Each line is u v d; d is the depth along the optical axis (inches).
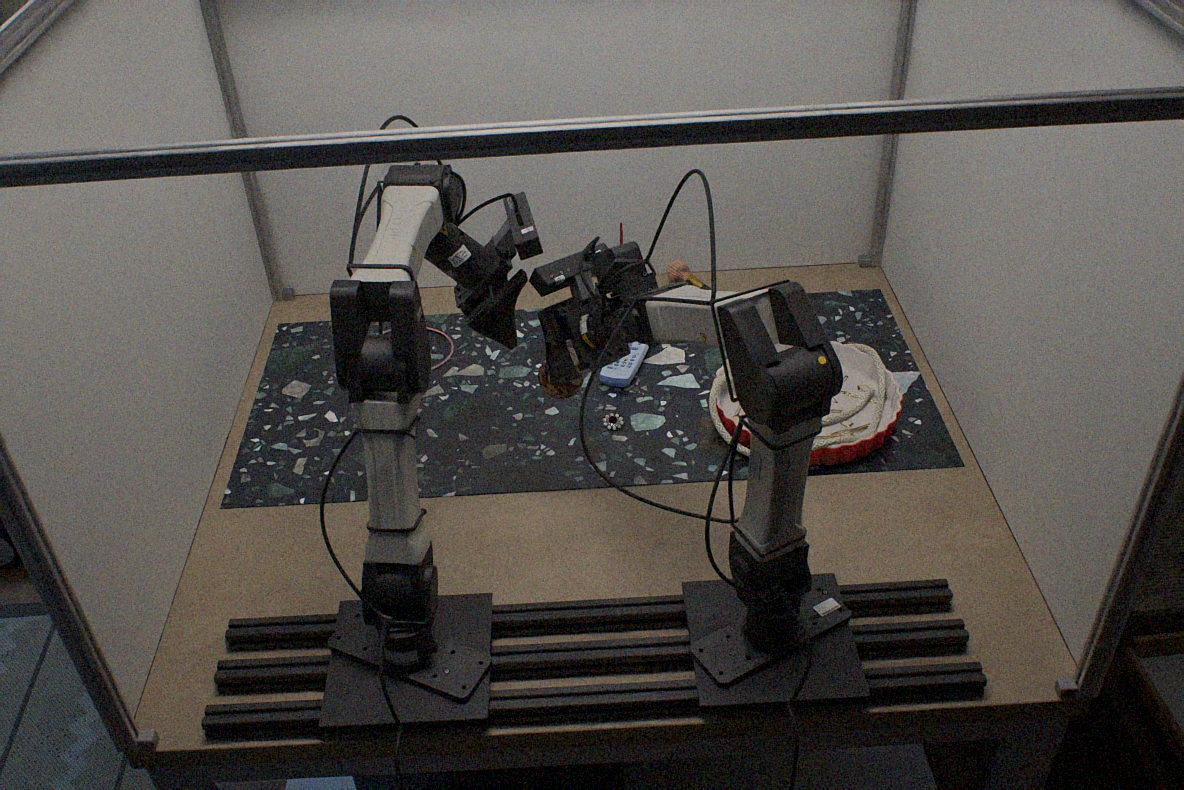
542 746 51.81
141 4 59.01
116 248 54.05
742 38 72.07
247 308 75.71
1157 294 43.32
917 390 69.87
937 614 55.43
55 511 46.14
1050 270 53.01
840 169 77.96
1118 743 67.40
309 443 68.70
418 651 51.53
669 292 50.53
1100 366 48.47
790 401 43.10
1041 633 54.10
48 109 47.51
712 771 75.83
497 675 53.41
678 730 51.37
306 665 53.63
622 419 68.89
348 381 46.76
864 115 33.20
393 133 33.65
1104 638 48.61
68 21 49.92
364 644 53.42
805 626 52.93
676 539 60.61
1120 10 44.75
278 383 73.93
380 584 49.97
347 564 60.34
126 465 53.78
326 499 64.50
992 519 60.55
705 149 76.76
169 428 59.82
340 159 33.58
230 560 61.01
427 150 33.63
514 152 33.61
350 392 46.92
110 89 54.32
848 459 64.08
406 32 71.21
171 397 60.39
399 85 73.34
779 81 73.91
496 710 50.81
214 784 56.58
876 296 78.71
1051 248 52.75
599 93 74.08
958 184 64.79
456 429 69.08
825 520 61.18
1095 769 71.13
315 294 91.72
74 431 48.36
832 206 79.72
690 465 65.28
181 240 63.36
